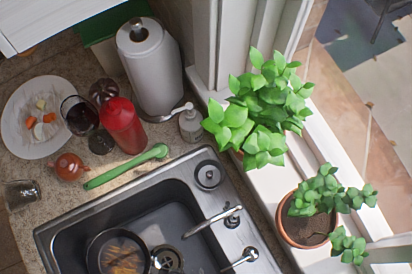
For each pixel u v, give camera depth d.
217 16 0.494
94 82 0.939
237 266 0.764
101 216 0.844
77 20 0.451
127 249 0.963
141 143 0.825
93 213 0.806
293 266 0.755
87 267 0.900
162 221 0.997
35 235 0.780
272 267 0.762
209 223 0.530
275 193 0.642
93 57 0.970
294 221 0.542
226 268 0.703
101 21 0.769
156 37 0.644
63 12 0.423
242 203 0.816
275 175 0.654
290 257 0.743
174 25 0.757
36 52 0.983
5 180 0.834
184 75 0.927
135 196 0.838
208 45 0.562
